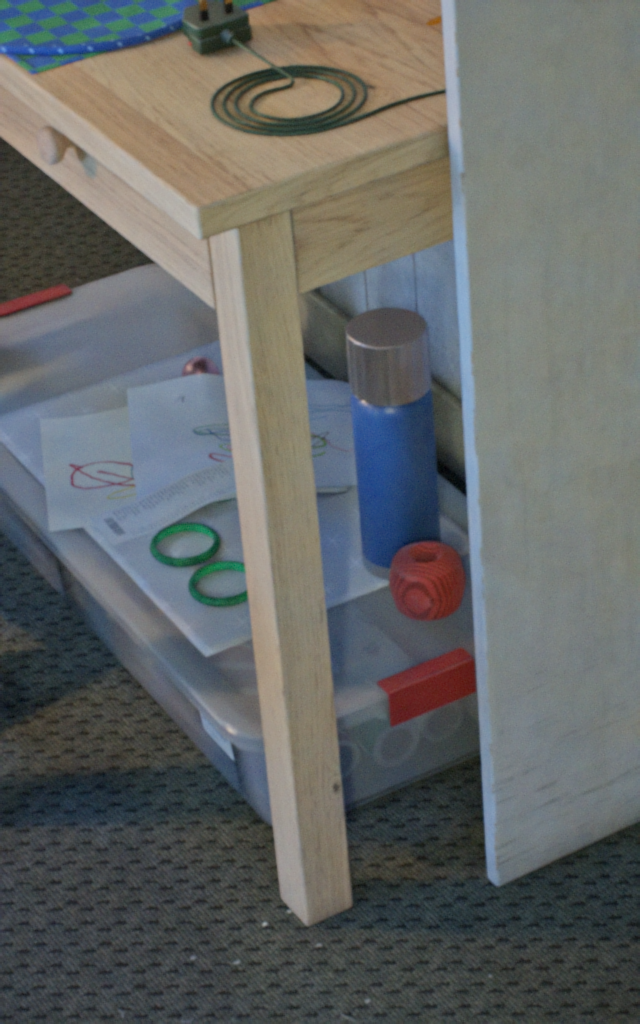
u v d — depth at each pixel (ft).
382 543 8.492
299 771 7.719
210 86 7.086
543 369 7.249
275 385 7.034
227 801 8.534
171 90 7.082
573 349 7.272
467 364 7.127
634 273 7.260
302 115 6.908
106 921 8.119
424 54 7.156
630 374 7.424
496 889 8.115
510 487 7.385
